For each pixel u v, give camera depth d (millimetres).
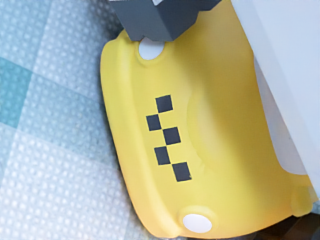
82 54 162
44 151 153
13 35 151
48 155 153
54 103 156
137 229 167
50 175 153
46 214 152
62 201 155
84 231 158
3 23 149
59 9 159
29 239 149
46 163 153
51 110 155
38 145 152
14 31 151
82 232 157
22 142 150
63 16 159
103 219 161
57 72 157
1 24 149
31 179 150
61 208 154
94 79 163
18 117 150
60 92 157
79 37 162
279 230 175
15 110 149
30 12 154
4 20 150
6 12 150
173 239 174
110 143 164
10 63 150
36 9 155
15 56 151
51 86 156
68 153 157
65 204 155
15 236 147
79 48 161
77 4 162
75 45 161
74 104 159
